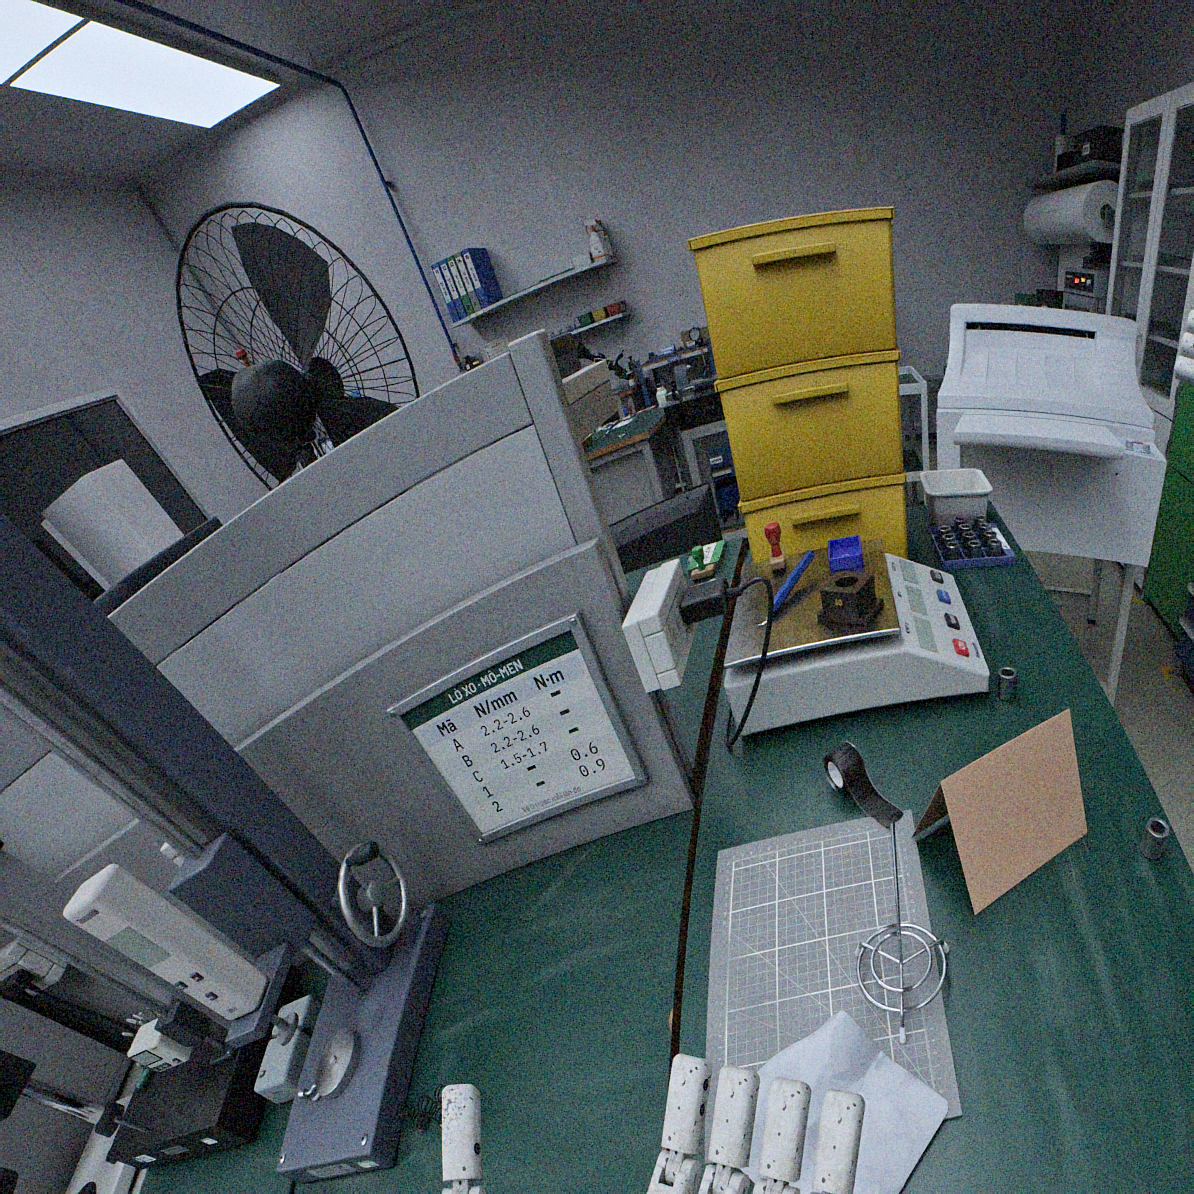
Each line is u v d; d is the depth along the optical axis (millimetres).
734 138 1680
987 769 469
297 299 527
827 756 567
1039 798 515
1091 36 1365
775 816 585
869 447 630
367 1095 427
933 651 609
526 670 416
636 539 1476
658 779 575
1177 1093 454
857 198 2108
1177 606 2027
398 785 444
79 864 279
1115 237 1468
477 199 1453
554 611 388
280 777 360
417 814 482
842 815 582
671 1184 183
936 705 662
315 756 368
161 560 210
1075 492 1181
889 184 2067
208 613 235
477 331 1986
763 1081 417
